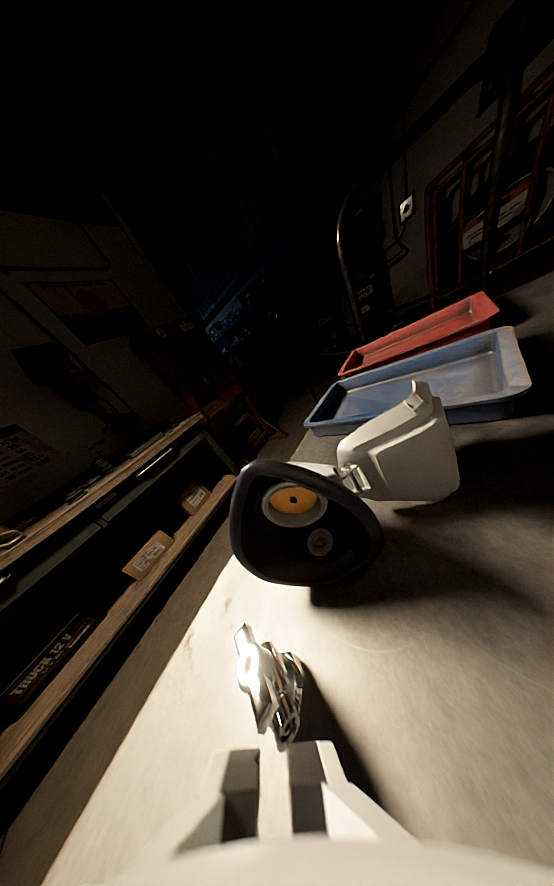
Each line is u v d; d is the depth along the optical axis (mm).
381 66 2957
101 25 3591
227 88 3652
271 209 4104
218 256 5146
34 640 1099
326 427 343
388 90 2997
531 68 2658
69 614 1164
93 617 1224
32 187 1620
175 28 3675
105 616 1259
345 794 53
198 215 4855
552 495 151
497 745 102
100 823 154
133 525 1768
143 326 1982
